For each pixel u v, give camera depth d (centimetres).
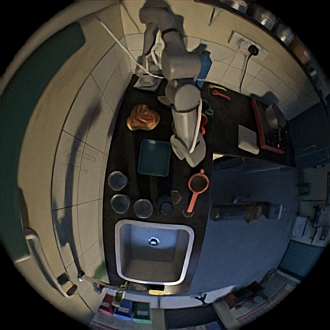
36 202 12.1
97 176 40.9
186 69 17.2
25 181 9.7
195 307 84.9
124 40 31.7
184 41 34.1
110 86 38.2
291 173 145.0
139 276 41.3
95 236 35.8
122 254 44.6
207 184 44.8
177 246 58.9
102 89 33.2
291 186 139.8
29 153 10.9
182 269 40.9
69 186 24.2
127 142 50.9
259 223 126.1
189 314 63.8
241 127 54.9
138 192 47.3
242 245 119.3
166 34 13.2
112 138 50.9
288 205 132.2
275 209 79.5
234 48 30.3
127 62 45.4
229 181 136.5
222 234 123.2
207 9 12.0
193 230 45.2
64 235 18.5
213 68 48.2
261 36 13.7
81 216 28.7
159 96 52.9
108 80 35.0
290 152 56.1
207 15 15.8
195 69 17.5
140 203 46.2
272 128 50.7
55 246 13.9
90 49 17.8
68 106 20.4
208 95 58.1
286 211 129.8
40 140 13.7
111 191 46.7
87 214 32.5
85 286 16.0
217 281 104.6
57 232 16.1
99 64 25.2
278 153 54.7
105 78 32.4
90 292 16.1
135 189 47.5
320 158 46.5
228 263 112.9
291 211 129.6
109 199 46.0
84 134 29.6
